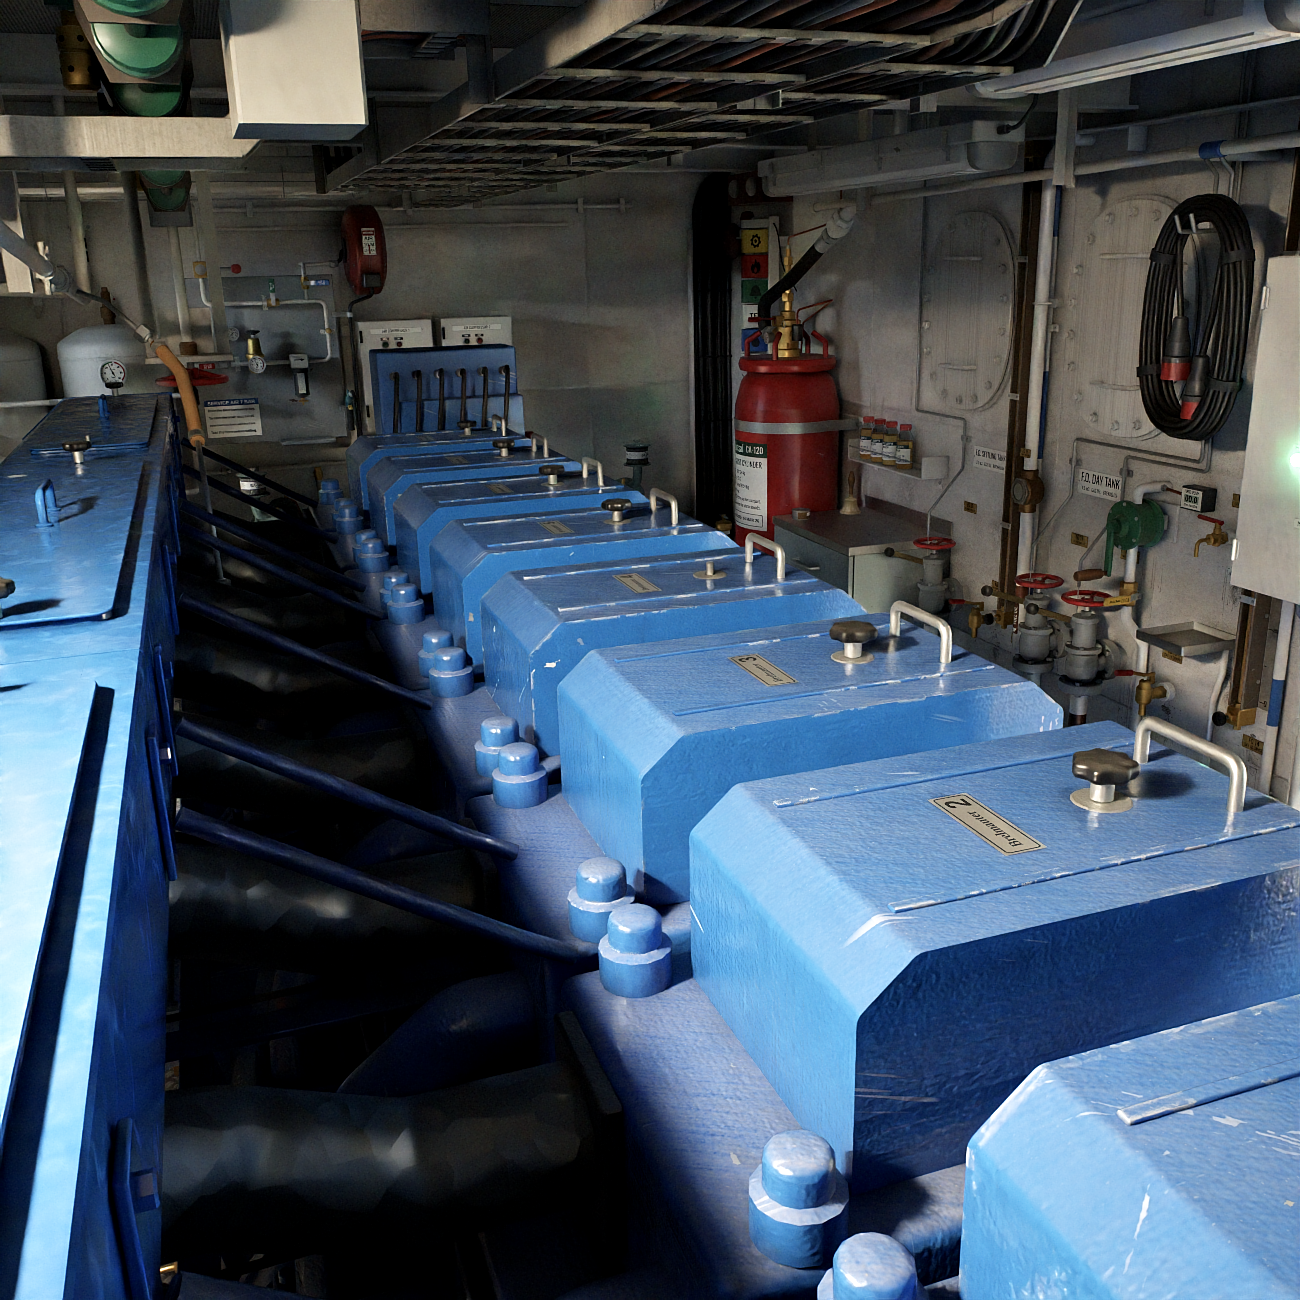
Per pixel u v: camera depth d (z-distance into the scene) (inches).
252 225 202.07
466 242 214.10
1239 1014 26.32
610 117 82.39
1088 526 143.85
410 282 212.79
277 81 45.72
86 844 24.69
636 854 44.08
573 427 229.51
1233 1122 23.08
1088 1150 22.97
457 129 88.09
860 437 184.75
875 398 185.67
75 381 184.88
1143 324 112.84
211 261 134.91
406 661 72.27
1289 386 100.88
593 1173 35.05
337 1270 44.08
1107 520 132.54
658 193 222.97
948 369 164.69
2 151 57.24
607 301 225.21
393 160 112.15
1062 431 146.13
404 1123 34.29
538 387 225.26
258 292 194.61
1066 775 38.50
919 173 129.72
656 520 77.68
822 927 31.65
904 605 51.71
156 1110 24.55
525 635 58.08
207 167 67.93
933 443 172.36
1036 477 147.30
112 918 22.03
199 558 98.71
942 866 32.99
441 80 106.65
